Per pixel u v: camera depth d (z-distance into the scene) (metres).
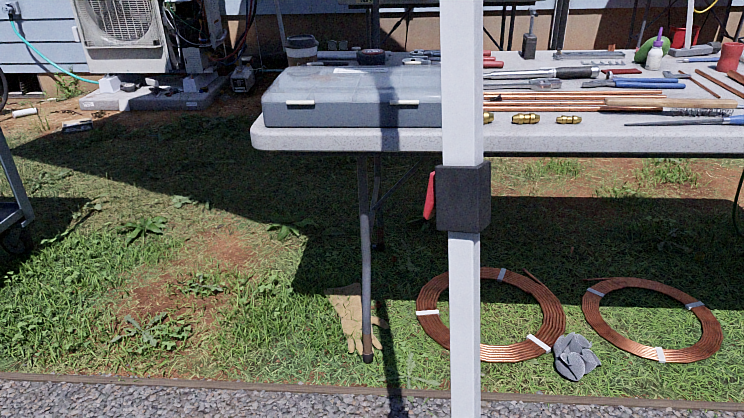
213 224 2.278
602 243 2.059
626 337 1.608
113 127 3.418
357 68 1.296
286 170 2.750
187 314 1.760
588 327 1.651
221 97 3.868
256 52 4.299
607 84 1.347
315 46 1.383
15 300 1.842
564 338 1.559
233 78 3.749
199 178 2.695
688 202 2.327
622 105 1.148
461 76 0.461
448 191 0.485
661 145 1.077
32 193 2.605
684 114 1.142
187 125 3.303
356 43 4.195
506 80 1.434
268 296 1.838
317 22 4.143
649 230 2.136
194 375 1.529
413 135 1.114
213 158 2.915
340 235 2.175
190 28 3.769
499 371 1.505
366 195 1.326
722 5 3.819
